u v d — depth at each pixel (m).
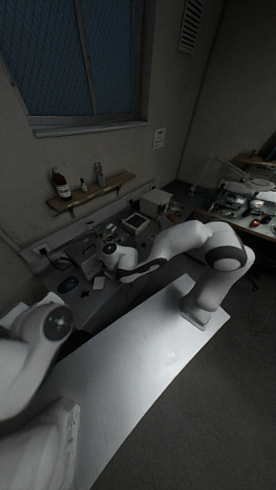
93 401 0.645
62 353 1.297
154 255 0.497
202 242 0.437
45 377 0.284
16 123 0.583
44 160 0.703
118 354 0.751
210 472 0.967
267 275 1.939
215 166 1.685
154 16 0.822
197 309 0.799
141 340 0.794
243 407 1.133
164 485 0.934
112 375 0.698
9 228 0.735
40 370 0.270
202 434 1.043
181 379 1.203
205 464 0.980
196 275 1.898
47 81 0.667
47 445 0.365
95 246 0.802
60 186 0.730
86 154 0.848
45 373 0.283
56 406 0.578
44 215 0.834
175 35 0.962
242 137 1.426
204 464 0.980
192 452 1.000
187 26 0.989
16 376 0.250
